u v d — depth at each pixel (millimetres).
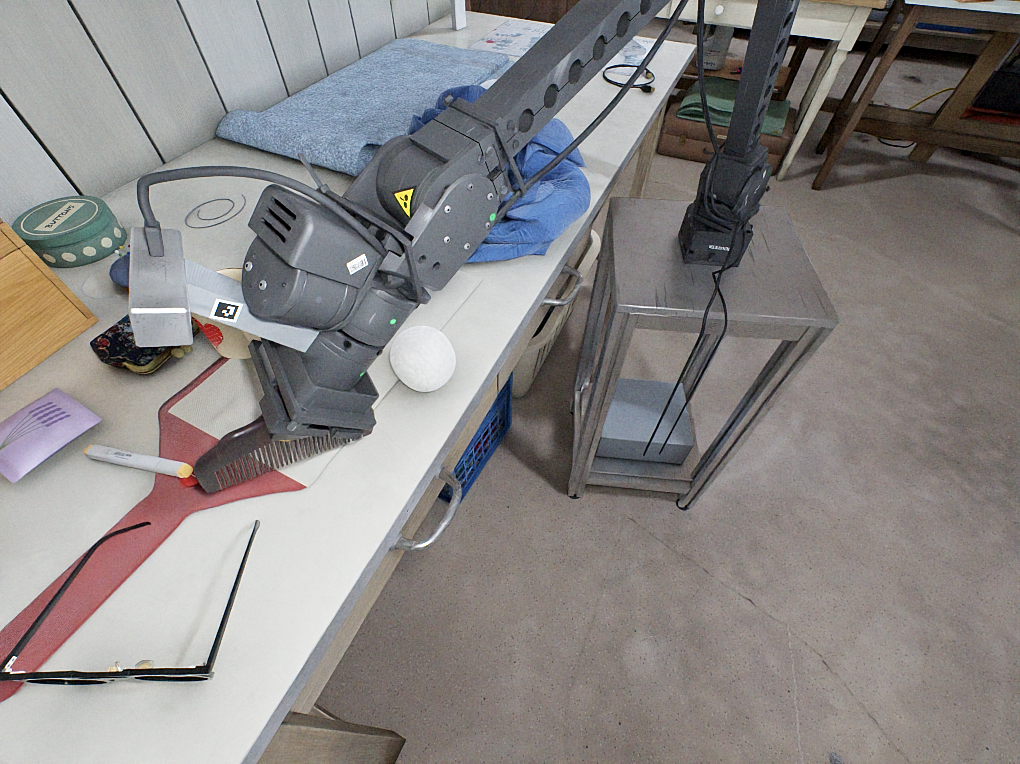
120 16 735
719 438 1089
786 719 1049
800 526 1325
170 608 393
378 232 295
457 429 519
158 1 773
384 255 296
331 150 817
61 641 375
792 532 1314
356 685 1079
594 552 1273
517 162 740
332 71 1134
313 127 907
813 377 1669
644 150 1464
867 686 1090
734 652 1128
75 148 738
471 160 301
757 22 535
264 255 284
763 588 1220
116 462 465
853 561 1267
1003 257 2116
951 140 2453
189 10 818
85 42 708
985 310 1896
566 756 1003
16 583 405
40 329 548
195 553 421
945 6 1817
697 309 765
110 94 755
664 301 777
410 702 1060
